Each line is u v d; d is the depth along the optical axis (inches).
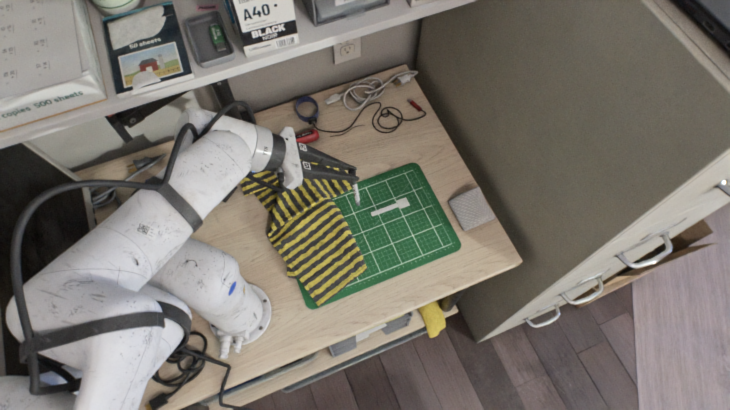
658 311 67.33
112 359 16.88
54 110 26.21
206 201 22.57
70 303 17.35
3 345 23.60
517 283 45.73
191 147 23.24
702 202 31.75
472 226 41.36
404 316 54.03
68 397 18.13
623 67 24.20
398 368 64.06
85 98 26.34
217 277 27.10
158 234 21.56
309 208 41.27
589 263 36.16
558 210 34.51
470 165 46.34
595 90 26.66
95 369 16.56
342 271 39.30
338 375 63.68
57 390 17.51
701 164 21.90
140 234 20.94
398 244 40.70
